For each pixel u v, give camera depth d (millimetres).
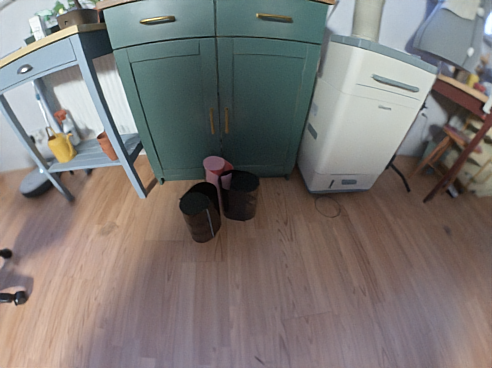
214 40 490
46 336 407
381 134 651
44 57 351
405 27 637
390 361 428
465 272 616
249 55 542
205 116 704
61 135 668
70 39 342
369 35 532
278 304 598
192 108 672
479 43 344
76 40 350
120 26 405
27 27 442
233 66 568
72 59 389
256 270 686
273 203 921
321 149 735
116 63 489
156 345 478
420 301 560
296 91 650
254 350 491
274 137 806
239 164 910
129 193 932
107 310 529
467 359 350
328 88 619
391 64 439
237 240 774
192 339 505
